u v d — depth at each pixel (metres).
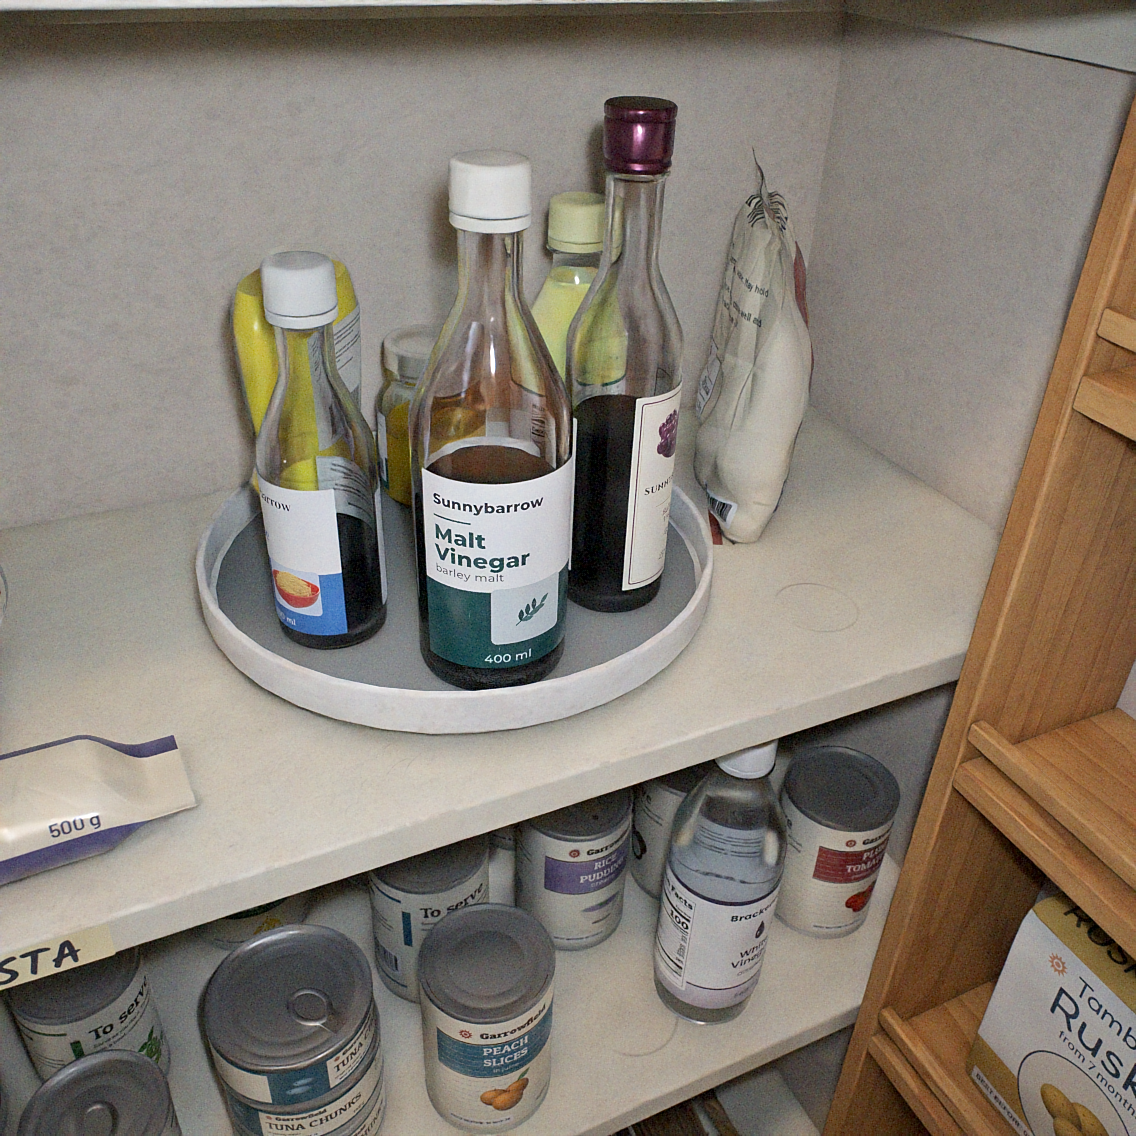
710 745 0.490
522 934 0.610
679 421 0.748
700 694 0.505
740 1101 1.022
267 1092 0.542
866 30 0.654
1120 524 0.498
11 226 0.528
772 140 0.688
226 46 0.528
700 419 0.647
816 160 0.710
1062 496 0.467
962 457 0.657
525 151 0.621
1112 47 0.491
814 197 0.725
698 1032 0.681
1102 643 0.547
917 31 0.618
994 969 0.704
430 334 0.579
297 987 0.572
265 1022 0.554
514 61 0.592
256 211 0.574
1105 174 0.529
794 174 0.709
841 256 0.718
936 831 0.574
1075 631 0.529
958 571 0.602
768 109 0.676
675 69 0.635
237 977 0.575
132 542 0.594
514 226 0.378
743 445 0.592
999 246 0.597
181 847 0.417
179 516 0.618
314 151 0.571
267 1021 0.555
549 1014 0.600
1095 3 0.494
